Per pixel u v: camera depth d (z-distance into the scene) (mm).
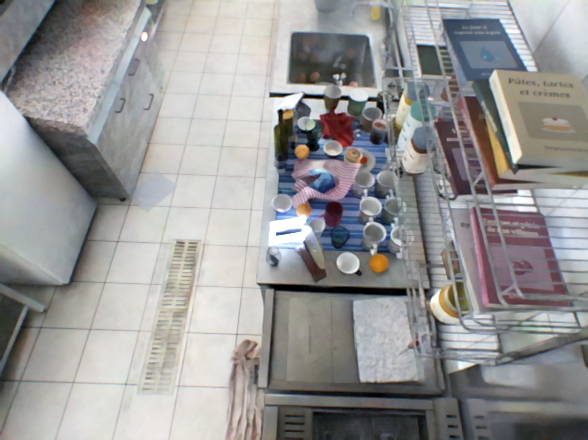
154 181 2815
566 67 830
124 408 2035
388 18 2438
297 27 2433
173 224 2632
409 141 1238
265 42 3730
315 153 1901
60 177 2198
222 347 2217
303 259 1555
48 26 2427
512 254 771
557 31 864
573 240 788
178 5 4006
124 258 2486
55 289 2362
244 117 3189
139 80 2655
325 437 1105
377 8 2434
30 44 2327
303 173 1741
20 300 2069
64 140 2085
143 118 2749
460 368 1289
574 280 781
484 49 900
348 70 2653
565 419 787
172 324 2277
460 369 1282
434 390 1387
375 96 2112
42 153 2035
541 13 925
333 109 2033
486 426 1099
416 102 1245
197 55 3590
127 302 2335
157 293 2372
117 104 2351
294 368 1403
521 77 737
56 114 2032
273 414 1283
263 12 3994
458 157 929
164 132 3070
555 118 681
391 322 1450
